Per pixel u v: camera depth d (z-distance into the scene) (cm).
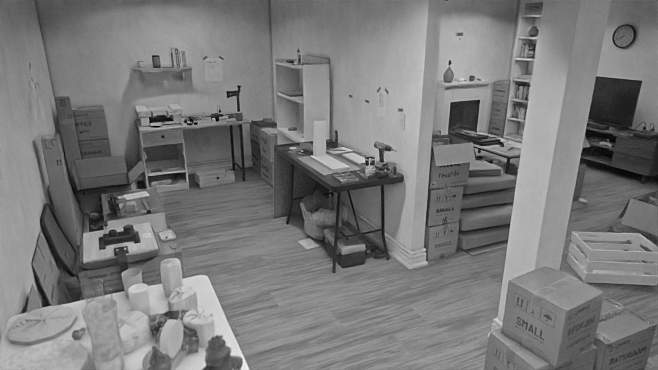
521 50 719.6
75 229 354.6
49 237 306.1
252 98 603.8
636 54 592.9
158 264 298.6
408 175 355.6
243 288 341.1
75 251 353.1
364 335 290.3
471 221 387.9
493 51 748.3
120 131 548.8
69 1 491.5
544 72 230.2
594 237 370.9
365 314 311.1
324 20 448.8
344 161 387.6
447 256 388.1
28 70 360.3
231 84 587.1
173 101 563.8
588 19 214.3
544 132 234.8
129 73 534.7
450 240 383.8
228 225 446.7
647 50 580.9
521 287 228.2
